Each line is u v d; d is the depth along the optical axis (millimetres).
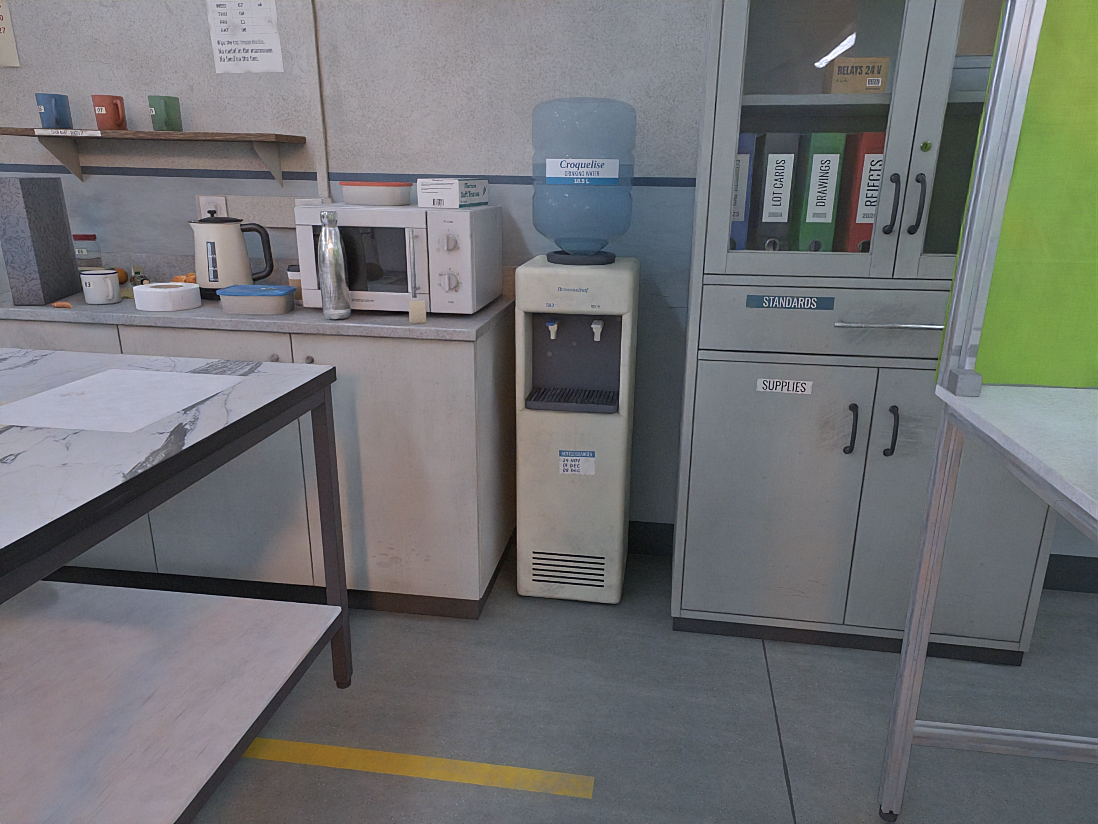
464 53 2228
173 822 1266
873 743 1773
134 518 1124
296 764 1690
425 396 1988
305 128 2359
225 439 1318
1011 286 1290
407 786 1632
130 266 2550
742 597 2111
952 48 1659
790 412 1940
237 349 2028
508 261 2386
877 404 1902
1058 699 1937
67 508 999
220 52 2329
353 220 1986
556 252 2182
